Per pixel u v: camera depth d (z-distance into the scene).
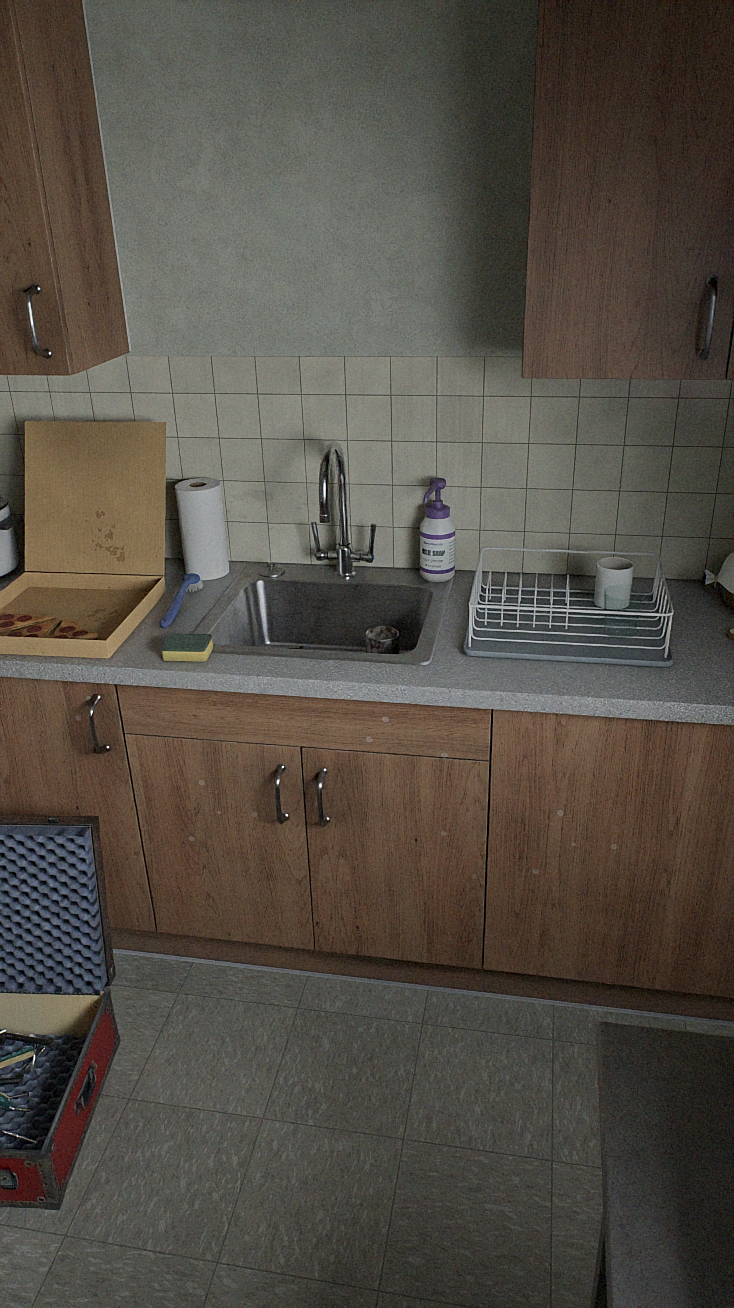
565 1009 2.258
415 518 2.324
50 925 2.062
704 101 1.573
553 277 1.735
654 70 1.566
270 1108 2.037
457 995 2.305
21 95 1.759
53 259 1.893
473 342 2.120
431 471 2.264
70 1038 2.162
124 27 1.964
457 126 1.936
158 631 2.088
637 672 1.855
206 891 2.224
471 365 2.137
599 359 1.784
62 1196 1.852
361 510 2.340
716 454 2.128
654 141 1.611
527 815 1.964
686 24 1.531
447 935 2.151
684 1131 1.018
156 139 2.050
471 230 2.018
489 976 2.270
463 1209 1.826
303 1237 1.785
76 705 2.048
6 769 2.166
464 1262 1.736
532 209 1.691
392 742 1.943
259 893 2.197
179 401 2.299
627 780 1.883
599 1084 1.108
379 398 2.208
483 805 1.973
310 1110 2.030
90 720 2.004
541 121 1.628
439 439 2.225
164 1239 1.789
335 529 2.375
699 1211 0.940
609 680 1.829
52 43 1.841
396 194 2.013
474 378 2.148
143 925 2.313
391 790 1.998
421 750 1.939
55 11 1.845
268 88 1.967
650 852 1.950
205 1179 1.895
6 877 2.031
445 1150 1.938
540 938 2.105
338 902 2.165
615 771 1.879
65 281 1.942
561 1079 2.083
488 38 1.858
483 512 2.286
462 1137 1.963
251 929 2.253
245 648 1.994
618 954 2.086
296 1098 2.058
